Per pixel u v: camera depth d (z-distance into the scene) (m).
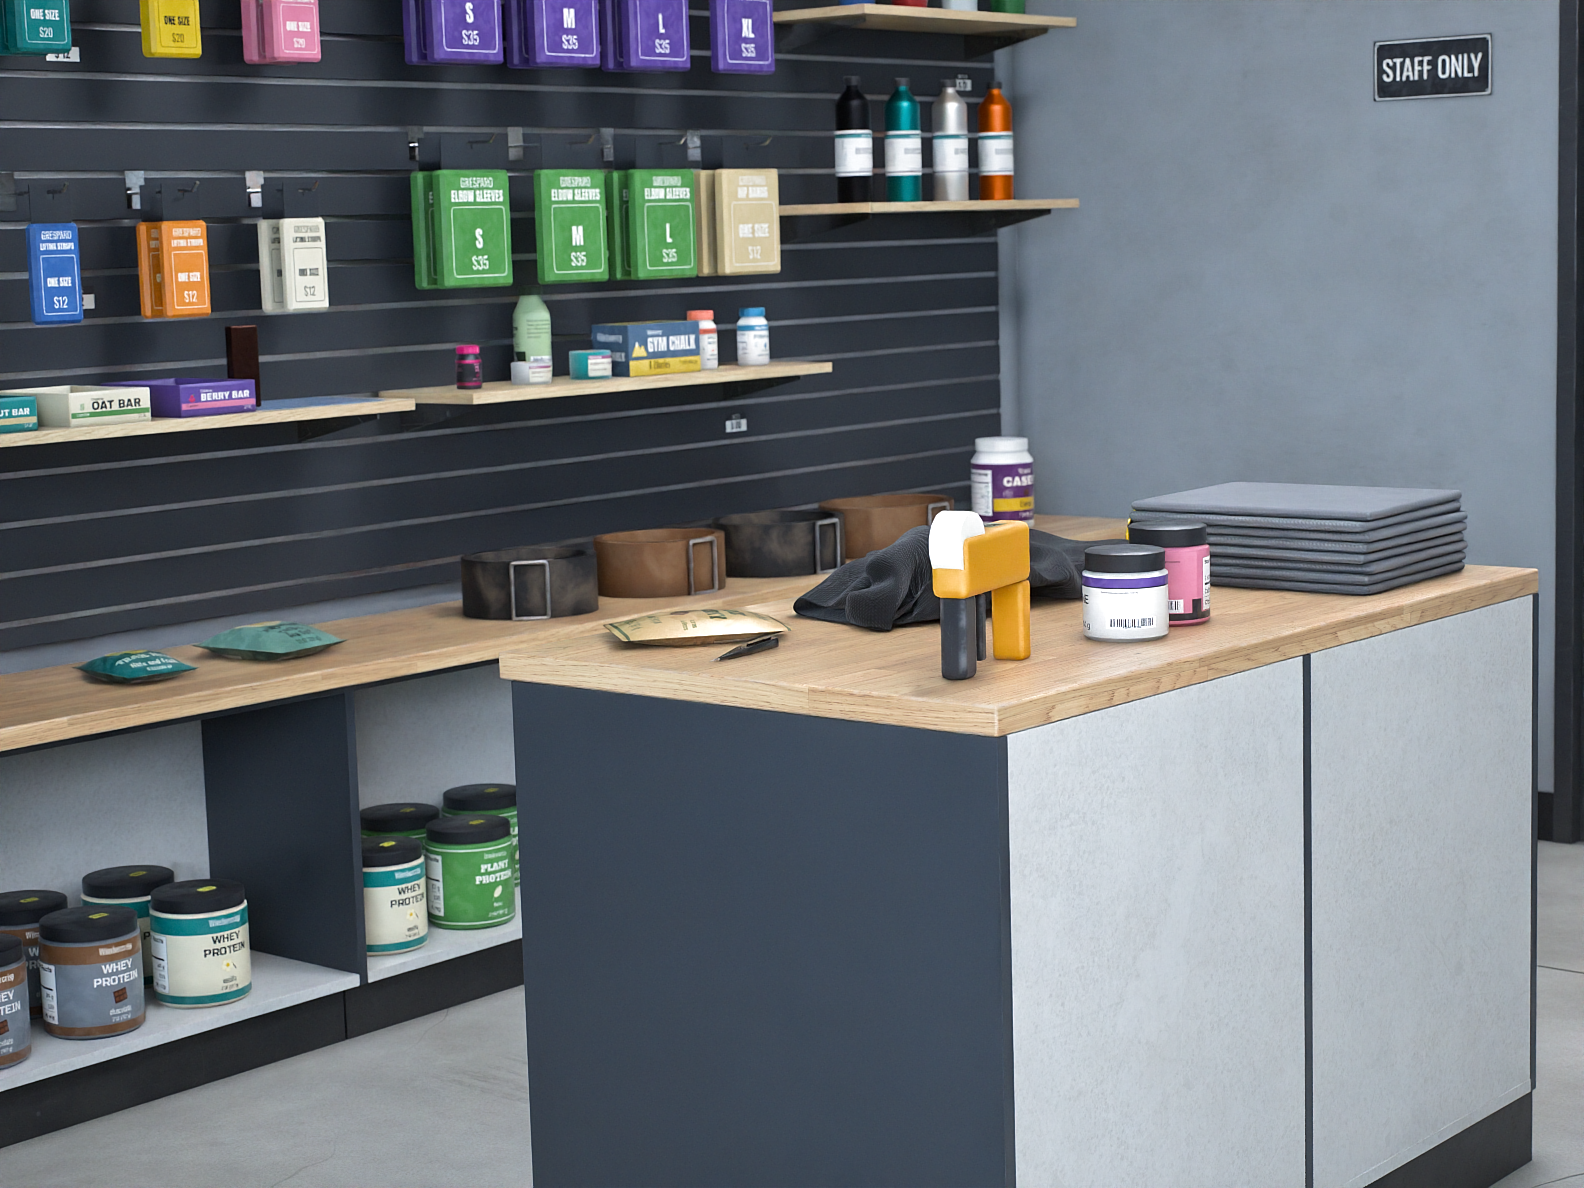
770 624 3.159
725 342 5.469
